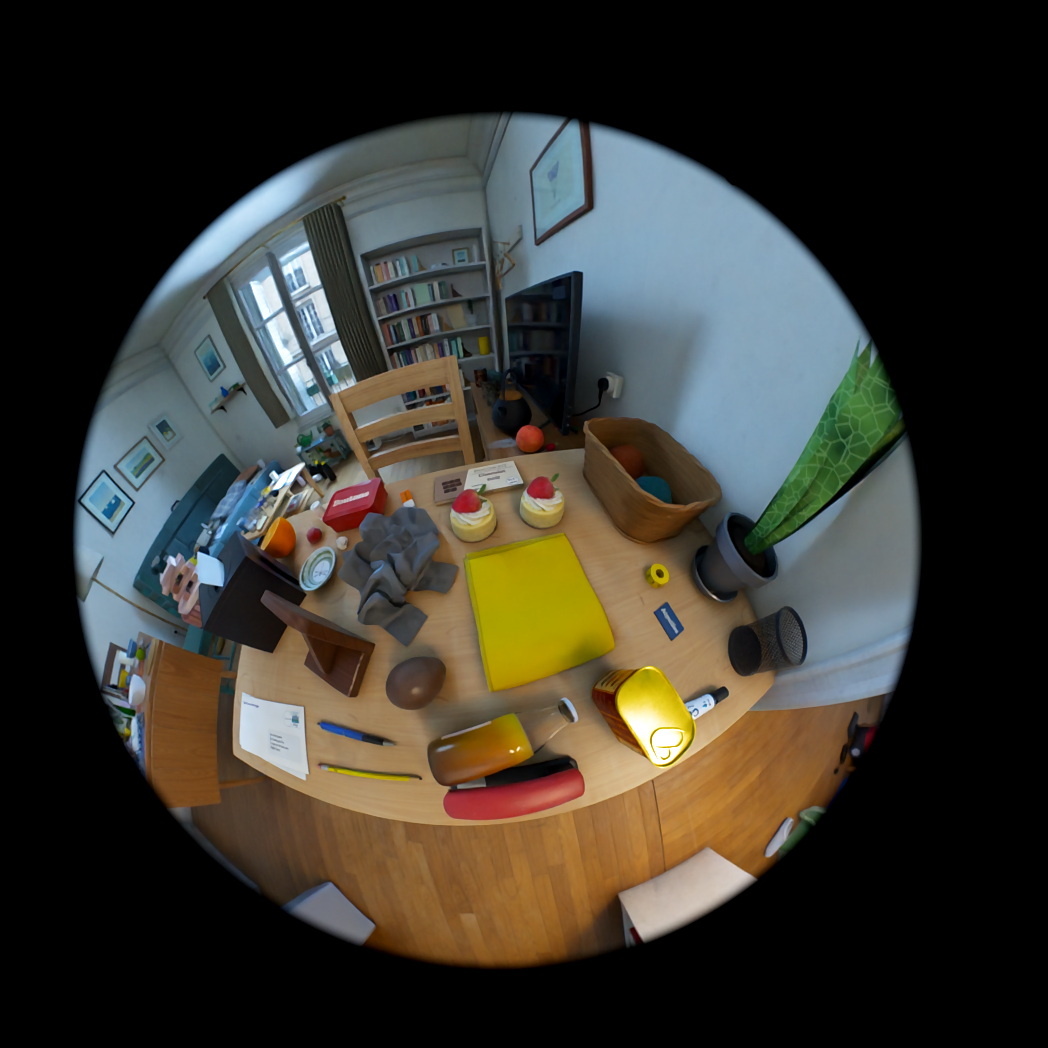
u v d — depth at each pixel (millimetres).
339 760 160
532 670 217
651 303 234
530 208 284
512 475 422
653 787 433
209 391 824
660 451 358
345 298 870
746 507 220
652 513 253
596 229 192
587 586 273
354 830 349
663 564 291
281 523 335
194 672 311
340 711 203
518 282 758
